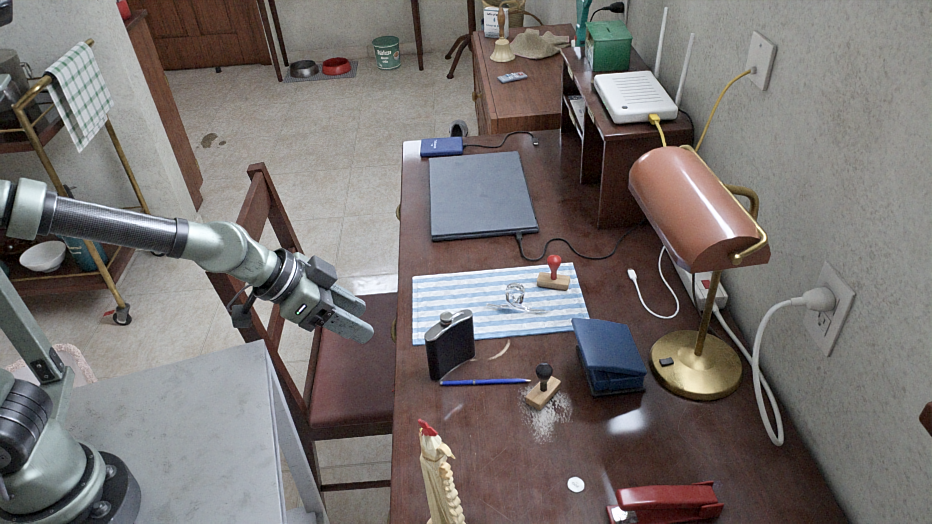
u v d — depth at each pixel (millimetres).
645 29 1543
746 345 1078
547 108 1786
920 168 678
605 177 1279
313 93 3900
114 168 2464
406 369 1078
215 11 4106
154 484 950
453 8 4176
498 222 1366
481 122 2247
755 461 905
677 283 1211
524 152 1638
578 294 1197
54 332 2330
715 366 1018
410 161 1635
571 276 1238
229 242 750
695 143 1291
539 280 1206
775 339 1027
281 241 1523
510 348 1103
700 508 826
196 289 2479
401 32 4248
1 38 2143
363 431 1429
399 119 3552
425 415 1001
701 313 1122
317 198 2952
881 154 738
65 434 844
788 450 916
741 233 745
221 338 2257
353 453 1851
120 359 2203
